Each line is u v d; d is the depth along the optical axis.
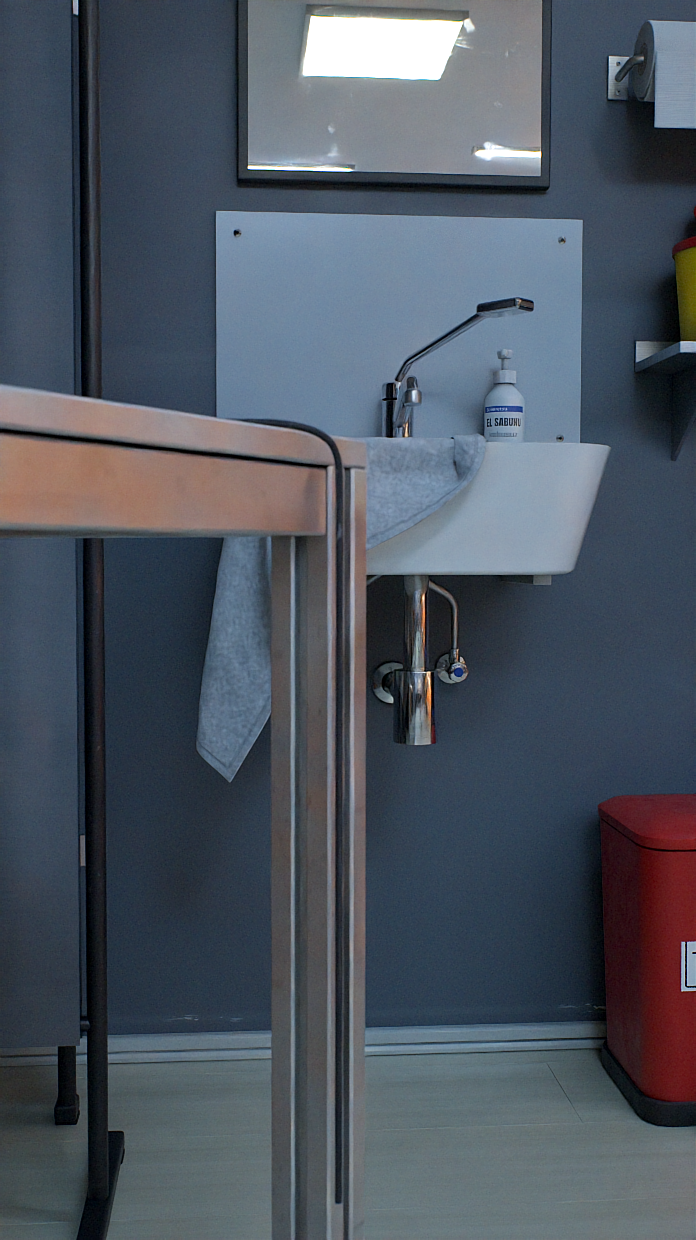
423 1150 1.541
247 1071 1.776
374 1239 1.341
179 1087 1.722
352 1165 0.726
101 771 1.341
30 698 1.328
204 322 1.776
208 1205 1.410
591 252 1.817
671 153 1.819
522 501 1.447
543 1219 1.382
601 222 1.816
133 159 1.757
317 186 1.780
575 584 1.839
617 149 1.812
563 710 1.847
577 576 1.839
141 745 1.799
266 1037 1.820
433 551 1.455
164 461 0.568
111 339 1.767
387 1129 1.597
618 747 1.857
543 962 1.864
